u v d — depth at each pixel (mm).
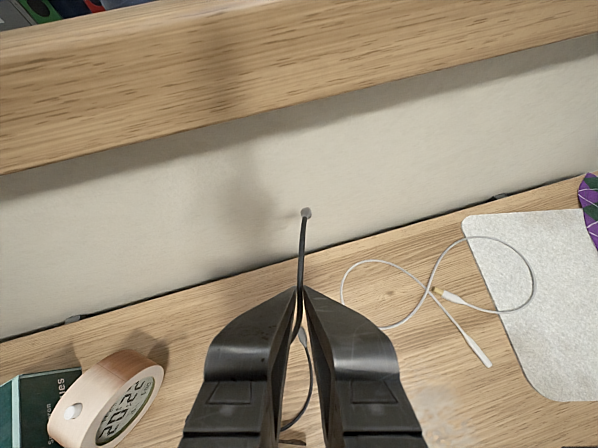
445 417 252
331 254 351
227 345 66
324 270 340
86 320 329
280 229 292
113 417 229
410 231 360
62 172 140
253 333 72
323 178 221
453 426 248
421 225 364
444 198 356
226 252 308
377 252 348
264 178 197
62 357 308
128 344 310
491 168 307
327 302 103
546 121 242
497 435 242
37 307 296
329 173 216
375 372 62
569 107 230
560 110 231
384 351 64
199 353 299
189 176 171
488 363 267
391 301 313
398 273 330
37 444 219
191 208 205
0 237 173
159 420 268
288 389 274
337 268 340
